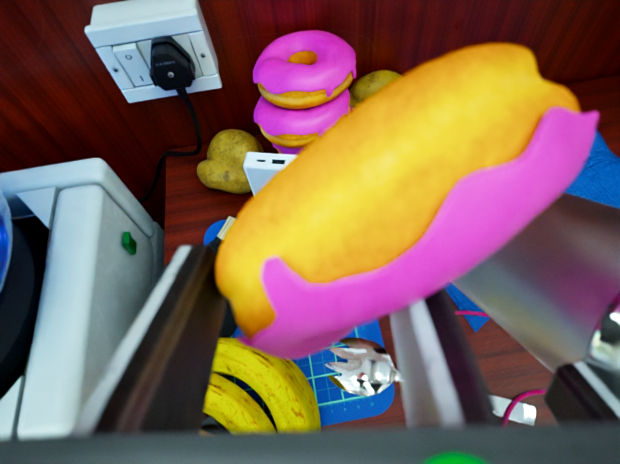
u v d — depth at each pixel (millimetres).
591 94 555
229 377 413
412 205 67
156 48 376
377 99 75
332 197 72
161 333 79
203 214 509
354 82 516
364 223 69
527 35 493
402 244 69
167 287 93
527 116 69
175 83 404
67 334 354
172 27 376
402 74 516
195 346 91
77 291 374
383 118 70
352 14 436
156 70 388
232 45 446
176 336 81
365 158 70
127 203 491
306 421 339
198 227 501
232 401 343
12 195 438
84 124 509
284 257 77
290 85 381
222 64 465
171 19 369
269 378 348
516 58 79
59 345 350
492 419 59
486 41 492
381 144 70
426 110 70
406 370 89
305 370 411
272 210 78
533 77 87
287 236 77
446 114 70
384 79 474
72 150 544
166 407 74
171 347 78
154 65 383
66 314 363
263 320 85
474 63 73
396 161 69
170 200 522
